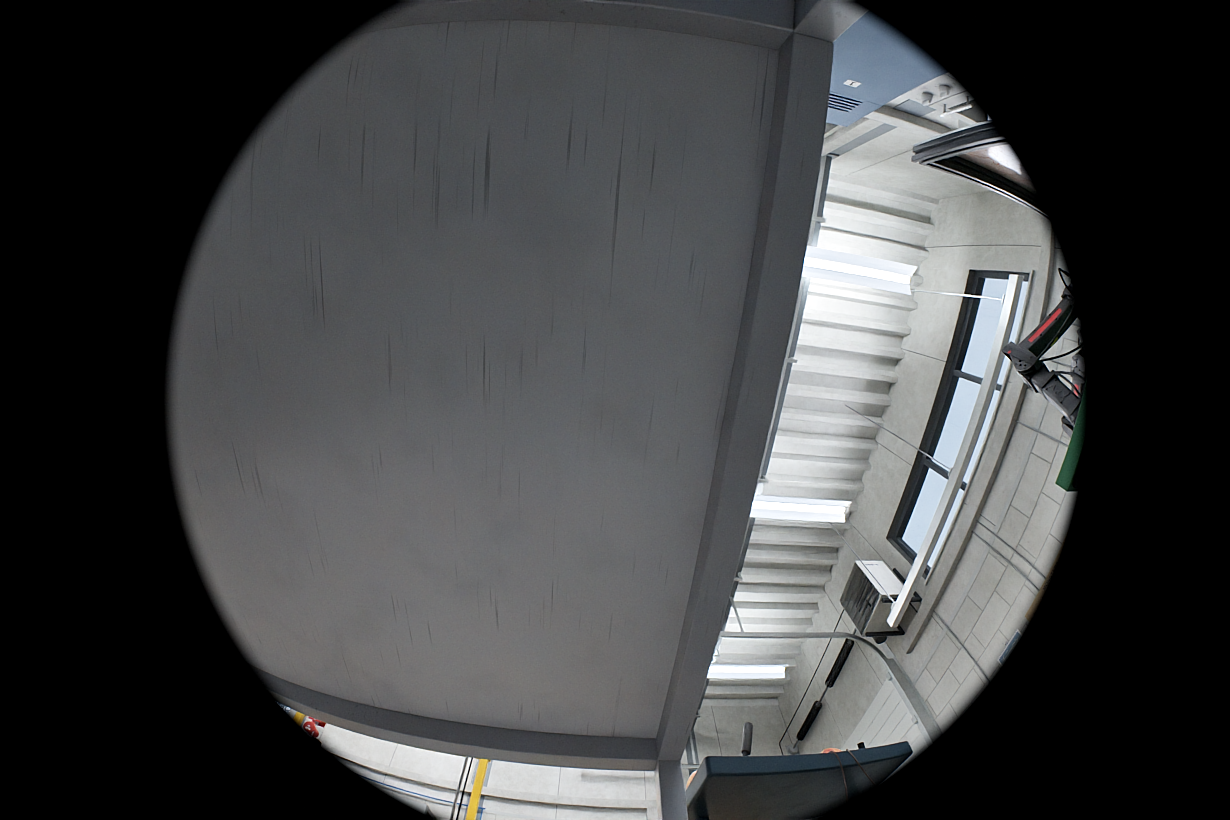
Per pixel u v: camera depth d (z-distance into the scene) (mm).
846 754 706
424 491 535
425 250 443
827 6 284
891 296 3614
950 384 3202
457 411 502
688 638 567
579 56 386
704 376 493
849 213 3356
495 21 371
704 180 427
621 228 441
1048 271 2140
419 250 443
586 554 569
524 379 491
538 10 352
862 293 3554
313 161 408
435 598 592
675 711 616
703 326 475
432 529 554
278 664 656
